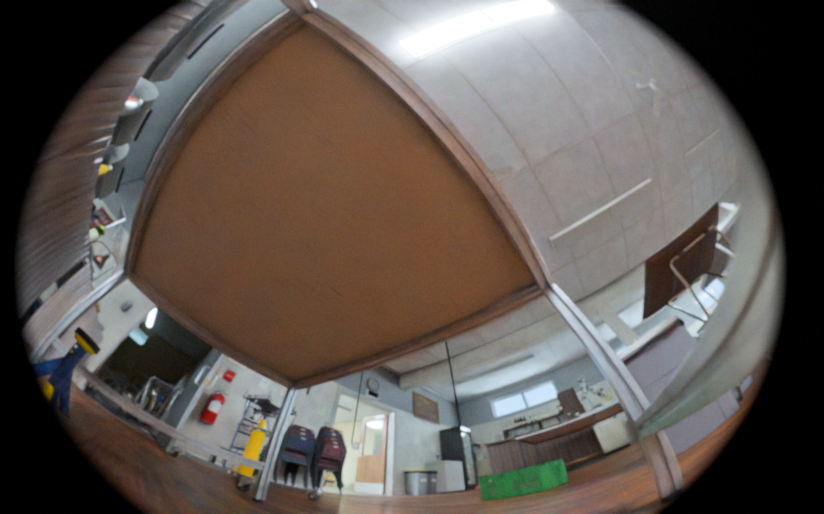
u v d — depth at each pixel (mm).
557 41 1440
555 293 584
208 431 1680
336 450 2245
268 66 316
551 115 2174
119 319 1539
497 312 672
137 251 587
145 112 532
